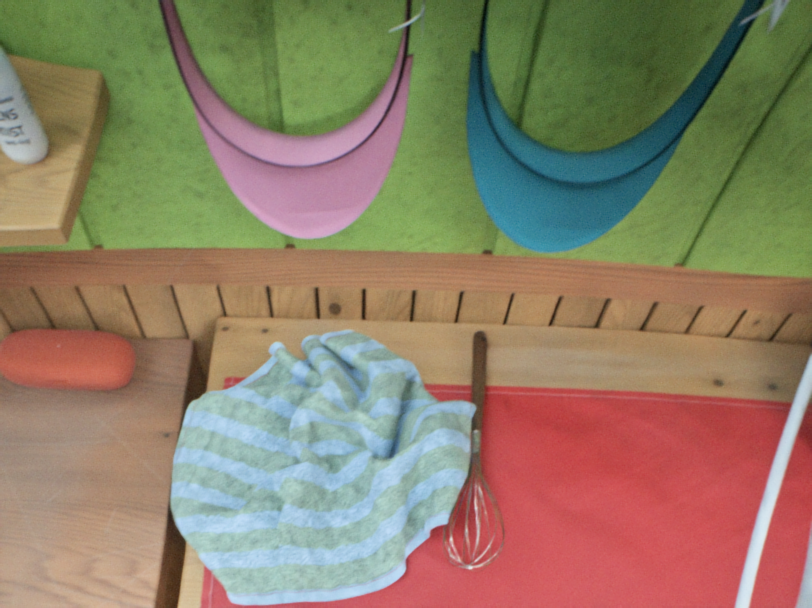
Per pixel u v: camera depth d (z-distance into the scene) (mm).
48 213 444
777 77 504
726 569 641
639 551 647
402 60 456
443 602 627
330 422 652
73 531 697
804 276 659
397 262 675
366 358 655
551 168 501
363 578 631
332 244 657
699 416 703
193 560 642
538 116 522
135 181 589
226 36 477
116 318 758
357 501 655
